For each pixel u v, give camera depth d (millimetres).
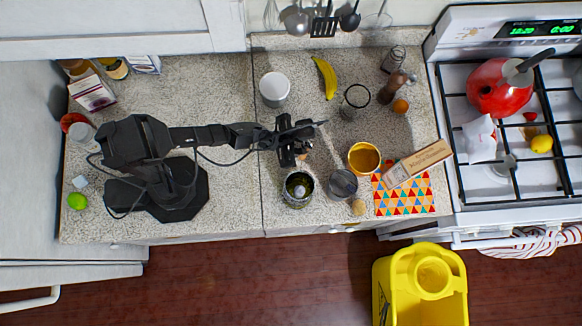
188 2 572
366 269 1983
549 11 1114
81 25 604
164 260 1941
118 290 1893
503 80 1072
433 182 1166
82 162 1125
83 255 1245
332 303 1931
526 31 1164
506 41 1227
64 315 1852
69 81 1229
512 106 1129
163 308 1883
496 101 1129
